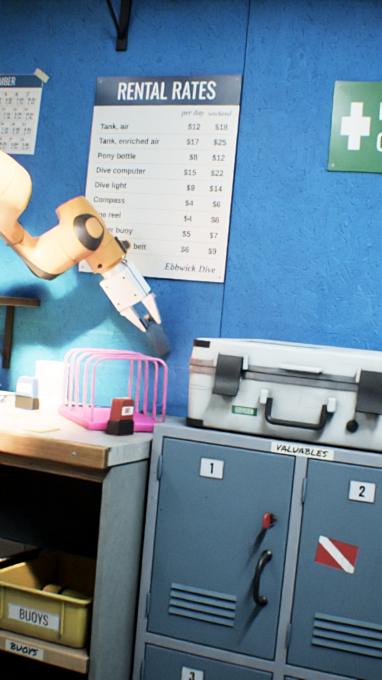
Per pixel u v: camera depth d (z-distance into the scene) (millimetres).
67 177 2648
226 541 1963
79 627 1982
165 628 2016
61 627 1989
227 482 1963
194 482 1992
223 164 2458
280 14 2405
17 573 2172
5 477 2708
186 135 2499
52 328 2663
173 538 2010
